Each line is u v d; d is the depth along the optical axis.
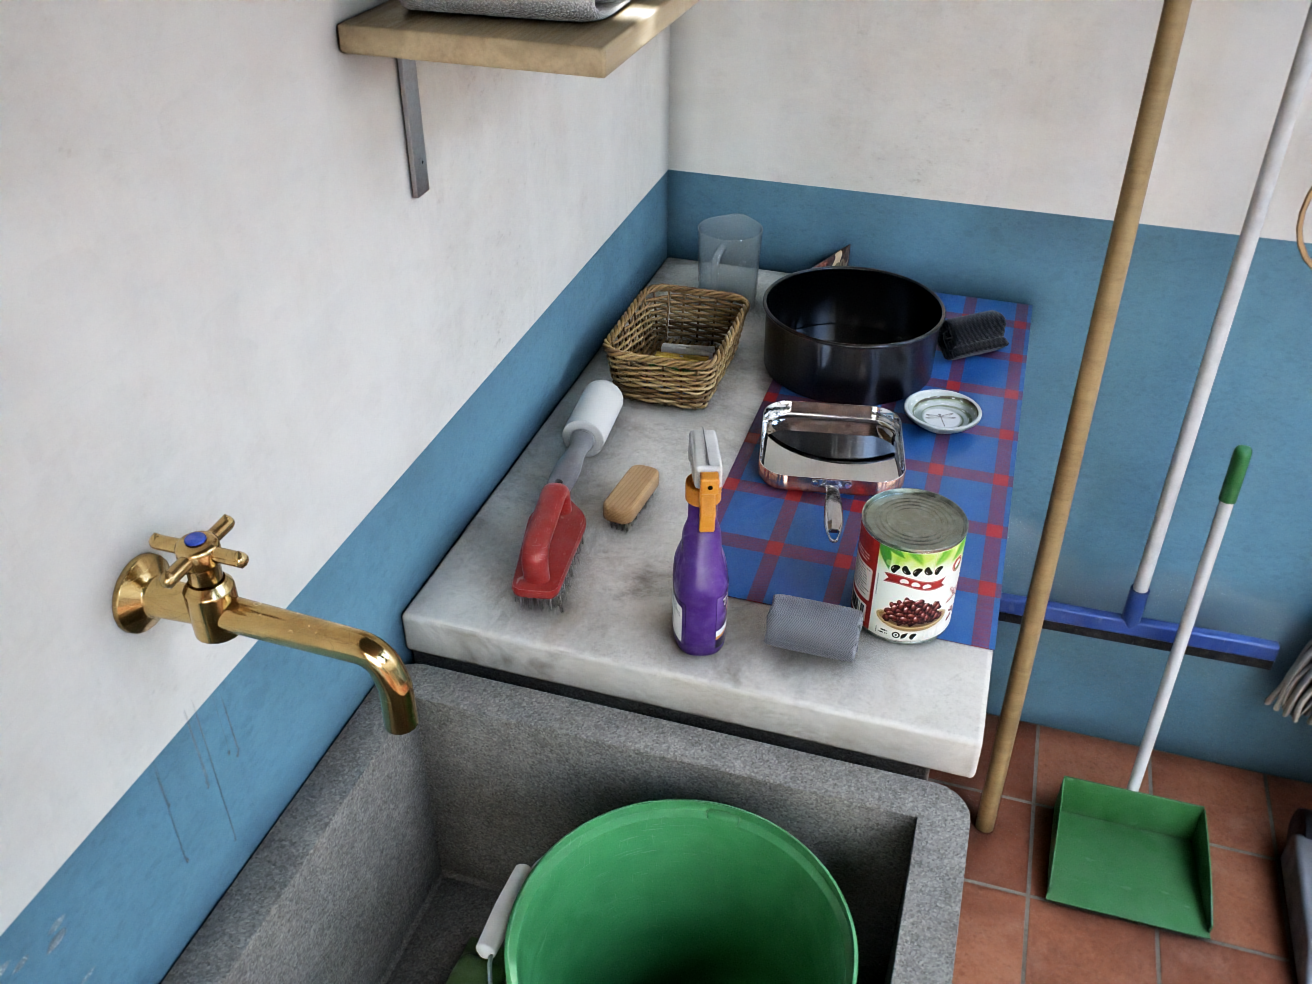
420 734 1.175
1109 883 1.928
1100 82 1.585
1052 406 1.867
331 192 0.933
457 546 1.275
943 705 1.085
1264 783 2.121
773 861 1.032
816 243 1.833
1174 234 1.665
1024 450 1.924
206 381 0.823
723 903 1.089
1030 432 1.903
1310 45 1.401
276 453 0.923
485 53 0.869
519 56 0.863
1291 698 1.911
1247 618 1.974
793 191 1.798
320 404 0.973
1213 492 1.866
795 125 1.741
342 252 0.964
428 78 1.051
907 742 1.072
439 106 1.080
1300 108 1.531
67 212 0.673
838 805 1.051
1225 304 1.592
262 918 0.941
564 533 1.236
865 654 1.140
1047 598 1.798
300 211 0.896
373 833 1.110
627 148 1.627
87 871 0.793
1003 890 1.931
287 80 0.851
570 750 1.120
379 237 1.018
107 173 0.698
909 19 1.613
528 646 1.153
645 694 1.141
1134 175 1.493
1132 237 1.530
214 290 0.813
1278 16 1.481
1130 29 1.539
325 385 0.975
